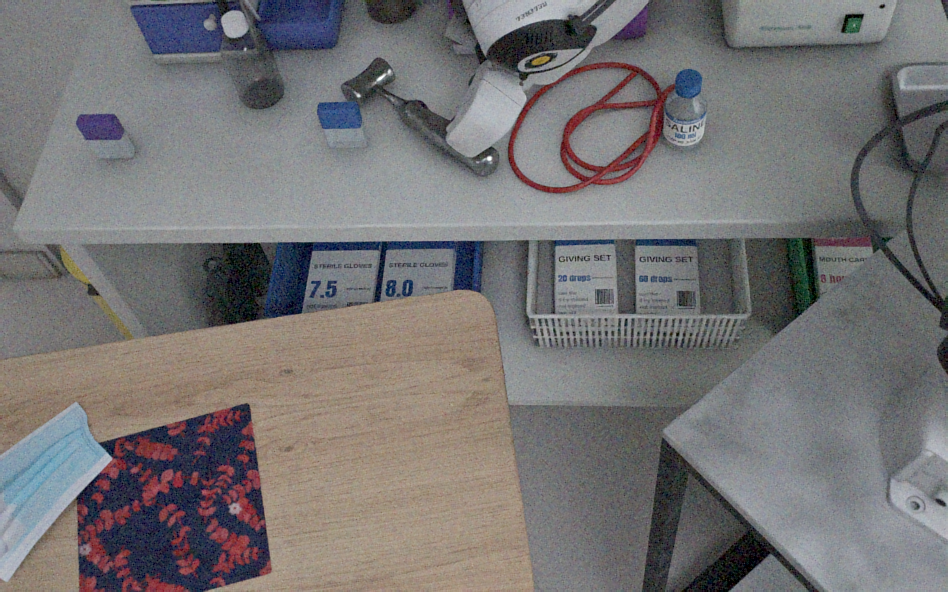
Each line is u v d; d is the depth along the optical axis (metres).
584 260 1.778
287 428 1.113
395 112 1.292
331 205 1.220
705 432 0.970
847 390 0.978
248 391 1.144
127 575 1.040
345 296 1.820
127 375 1.173
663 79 1.273
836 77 1.245
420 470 1.069
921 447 0.857
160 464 1.105
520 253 1.849
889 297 1.028
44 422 1.150
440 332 1.159
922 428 0.861
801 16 1.227
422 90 1.308
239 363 1.165
